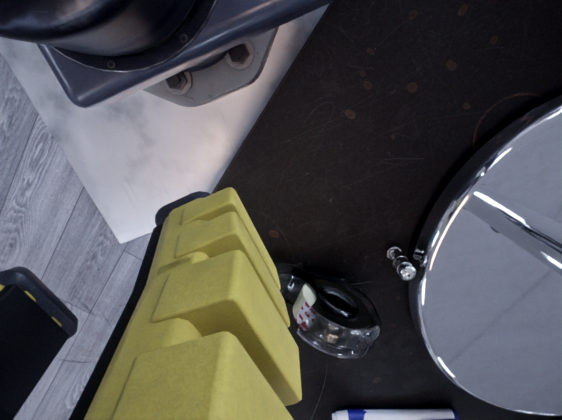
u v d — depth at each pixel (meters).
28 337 0.075
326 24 0.227
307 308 0.245
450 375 0.296
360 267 0.293
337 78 0.239
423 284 0.264
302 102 0.245
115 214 0.410
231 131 0.373
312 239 0.284
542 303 0.267
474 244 0.250
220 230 0.053
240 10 0.170
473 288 0.263
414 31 0.228
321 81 0.240
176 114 0.367
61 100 0.363
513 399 0.305
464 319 0.274
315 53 0.233
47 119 0.370
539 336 0.279
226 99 0.361
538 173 0.230
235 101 0.361
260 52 0.303
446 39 0.229
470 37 0.228
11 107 0.962
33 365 0.074
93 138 0.377
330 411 0.355
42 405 1.384
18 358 0.072
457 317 0.273
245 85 0.315
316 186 0.267
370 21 0.226
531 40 0.228
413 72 0.237
